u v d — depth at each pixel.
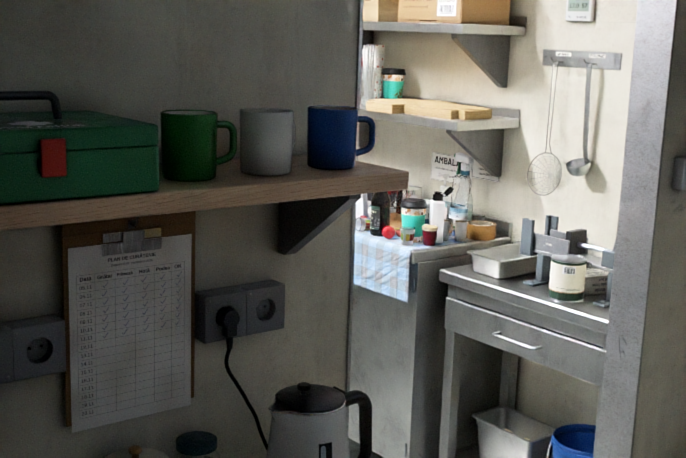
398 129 3.728
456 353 3.143
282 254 1.743
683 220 2.514
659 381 2.585
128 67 1.496
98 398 1.547
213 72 1.589
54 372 1.468
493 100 3.328
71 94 1.448
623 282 2.519
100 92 1.476
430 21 3.150
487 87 3.343
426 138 3.610
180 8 1.532
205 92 1.586
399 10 3.261
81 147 1.225
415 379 3.164
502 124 3.195
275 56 1.657
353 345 3.388
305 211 1.654
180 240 1.583
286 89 1.683
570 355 2.739
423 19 3.175
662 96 2.372
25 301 1.464
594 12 2.964
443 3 3.095
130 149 1.267
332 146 1.537
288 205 1.692
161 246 1.563
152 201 1.295
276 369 1.783
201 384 1.687
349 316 1.863
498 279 2.989
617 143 2.949
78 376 1.518
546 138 3.100
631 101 2.443
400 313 3.171
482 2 3.086
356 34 1.754
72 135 1.215
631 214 2.478
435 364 3.209
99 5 1.450
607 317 2.628
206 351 1.681
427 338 3.163
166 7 1.517
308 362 1.826
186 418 1.681
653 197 2.422
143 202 1.287
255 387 1.760
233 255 1.679
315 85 1.719
